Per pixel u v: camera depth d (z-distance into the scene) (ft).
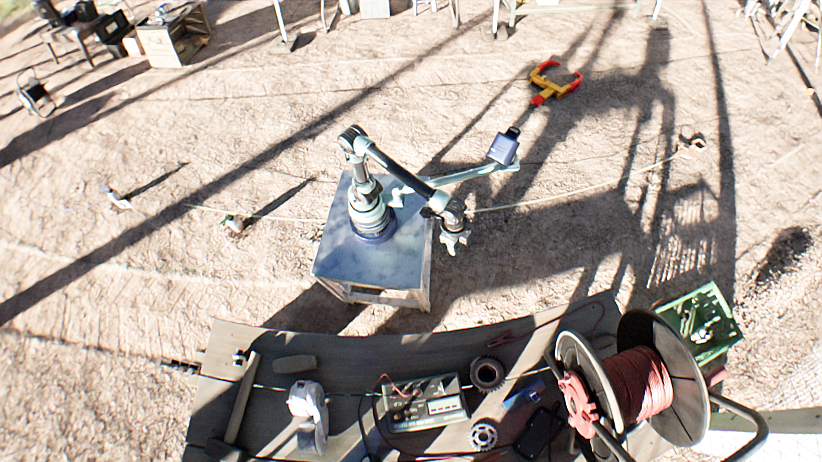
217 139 5.228
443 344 1.647
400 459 0.715
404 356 1.509
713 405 1.295
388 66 8.621
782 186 4.317
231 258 3.073
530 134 6.549
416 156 5.825
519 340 1.694
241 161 4.903
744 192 4.476
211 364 0.951
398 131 6.416
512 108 7.335
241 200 4.116
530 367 1.458
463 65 8.918
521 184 5.317
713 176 5.033
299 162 5.240
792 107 6.609
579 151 6.067
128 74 6.205
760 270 2.860
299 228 3.957
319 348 1.421
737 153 5.486
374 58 8.925
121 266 2.016
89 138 3.762
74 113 4.110
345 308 2.906
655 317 1.193
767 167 4.903
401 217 3.174
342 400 1.058
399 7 12.249
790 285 2.316
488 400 1.199
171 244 2.814
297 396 0.906
